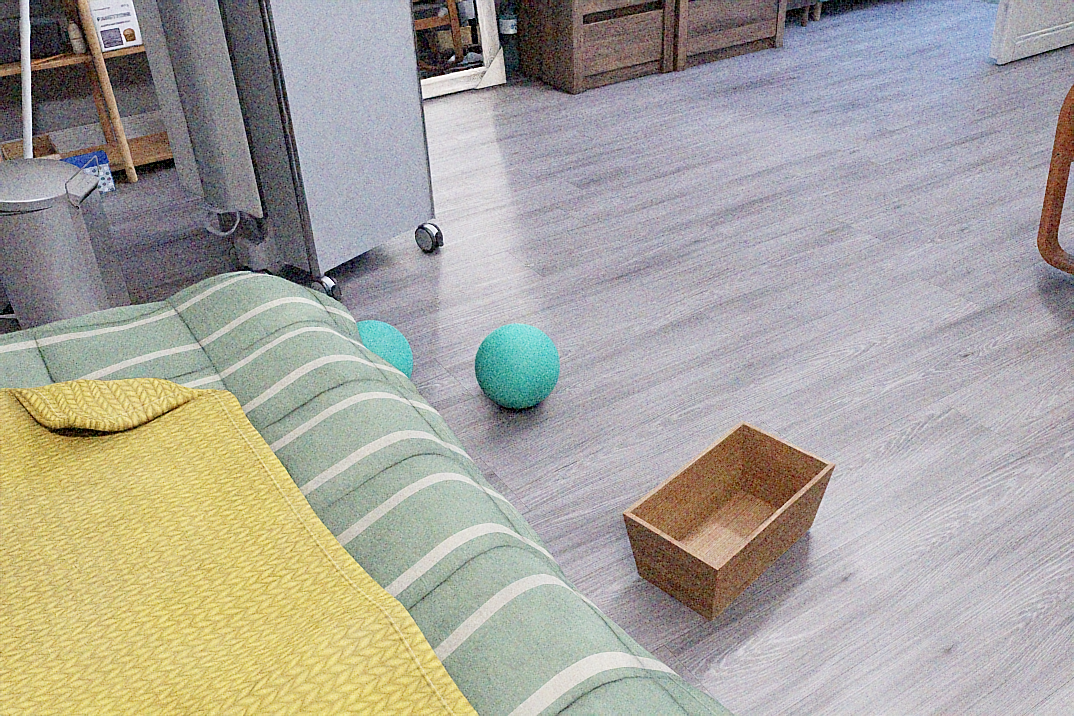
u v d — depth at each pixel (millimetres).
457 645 774
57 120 3416
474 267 2621
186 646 779
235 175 2264
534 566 830
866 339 2231
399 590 838
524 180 3124
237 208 2325
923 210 2806
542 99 3820
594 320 2356
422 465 955
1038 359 2132
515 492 1829
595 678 740
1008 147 3188
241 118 2141
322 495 955
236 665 754
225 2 2153
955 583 1590
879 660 1466
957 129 3348
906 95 3675
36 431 1039
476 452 1937
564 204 2950
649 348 2238
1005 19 3844
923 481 1806
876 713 1388
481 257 2670
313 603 808
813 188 2973
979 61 4000
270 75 2170
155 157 3282
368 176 2447
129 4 3044
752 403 2038
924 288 2420
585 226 2811
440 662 748
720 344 2240
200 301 1281
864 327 2276
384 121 2430
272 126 2254
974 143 3231
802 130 3404
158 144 3384
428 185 2629
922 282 2447
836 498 1777
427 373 2188
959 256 2557
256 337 1203
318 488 962
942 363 2135
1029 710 1381
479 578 817
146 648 778
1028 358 2137
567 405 2060
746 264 2569
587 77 3871
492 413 2047
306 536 880
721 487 1733
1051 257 2403
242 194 2282
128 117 3532
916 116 3475
